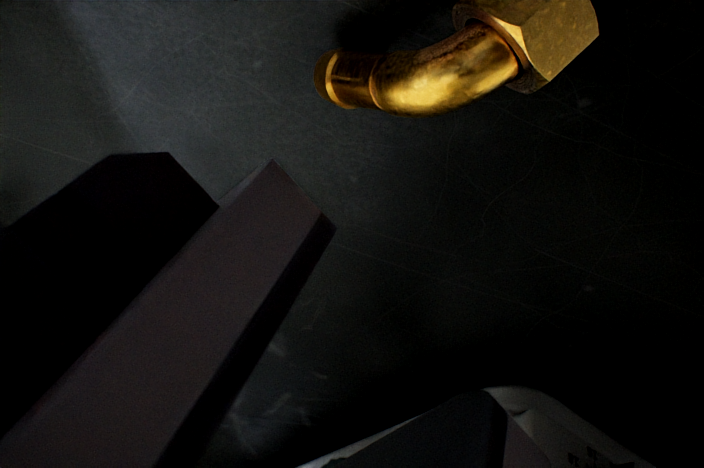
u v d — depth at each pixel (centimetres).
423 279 24.5
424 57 16.0
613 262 22.5
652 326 24.2
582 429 25.7
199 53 19.9
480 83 15.7
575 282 23.4
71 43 20.4
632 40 17.6
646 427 28.0
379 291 25.2
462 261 23.6
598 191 20.8
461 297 24.7
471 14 15.7
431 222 22.7
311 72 19.7
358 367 28.4
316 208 5.8
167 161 5.6
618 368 25.9
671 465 29.4
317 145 21.4
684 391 26.2
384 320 26.2
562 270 23.1
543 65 15.3
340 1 18.2
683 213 20.8
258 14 18.8
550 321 24.8
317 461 31.0
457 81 15.7
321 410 30.9
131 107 21.6
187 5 19.0
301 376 29.5
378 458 6.7
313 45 19.1
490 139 20.2
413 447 6.5
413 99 16.2
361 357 27.9
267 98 20.5
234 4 18.7
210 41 19.6
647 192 20.6
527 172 20.8
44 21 20.0
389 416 30.4
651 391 26.5
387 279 24.8
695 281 22.5
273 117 20.9
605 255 22.4
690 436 27.9
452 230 22.8
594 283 23.3
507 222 22.2
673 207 20.8
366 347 27.5
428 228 22.9
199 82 20.5
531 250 22.8
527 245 22.7
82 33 20.1
